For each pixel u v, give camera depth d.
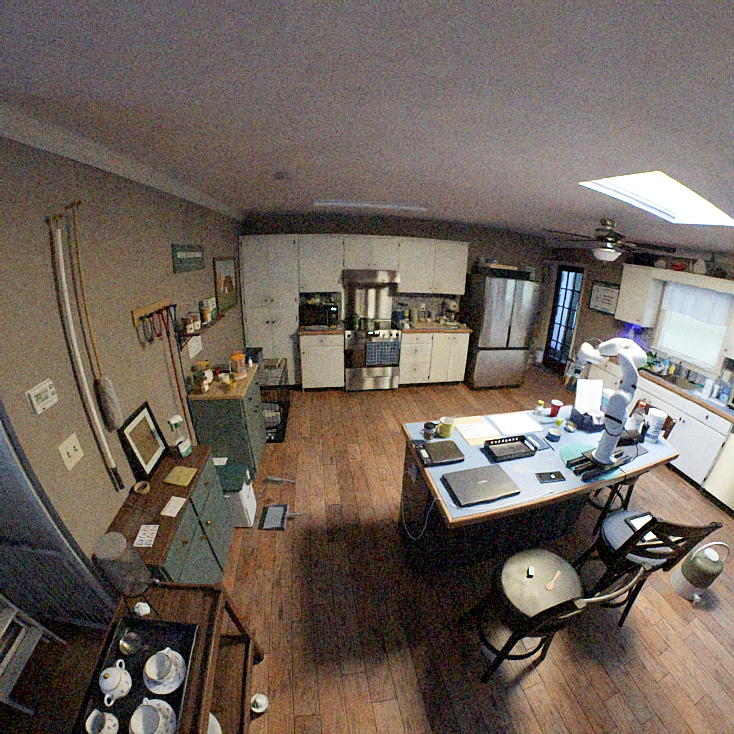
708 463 2.070
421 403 4.112
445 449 1.541
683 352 2.819
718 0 0.175
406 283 4.214
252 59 0.568
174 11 0.334
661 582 1.428
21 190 0.555
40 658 0.775
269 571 1.717
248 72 0.628
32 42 0.257
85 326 0.990
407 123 1.046
